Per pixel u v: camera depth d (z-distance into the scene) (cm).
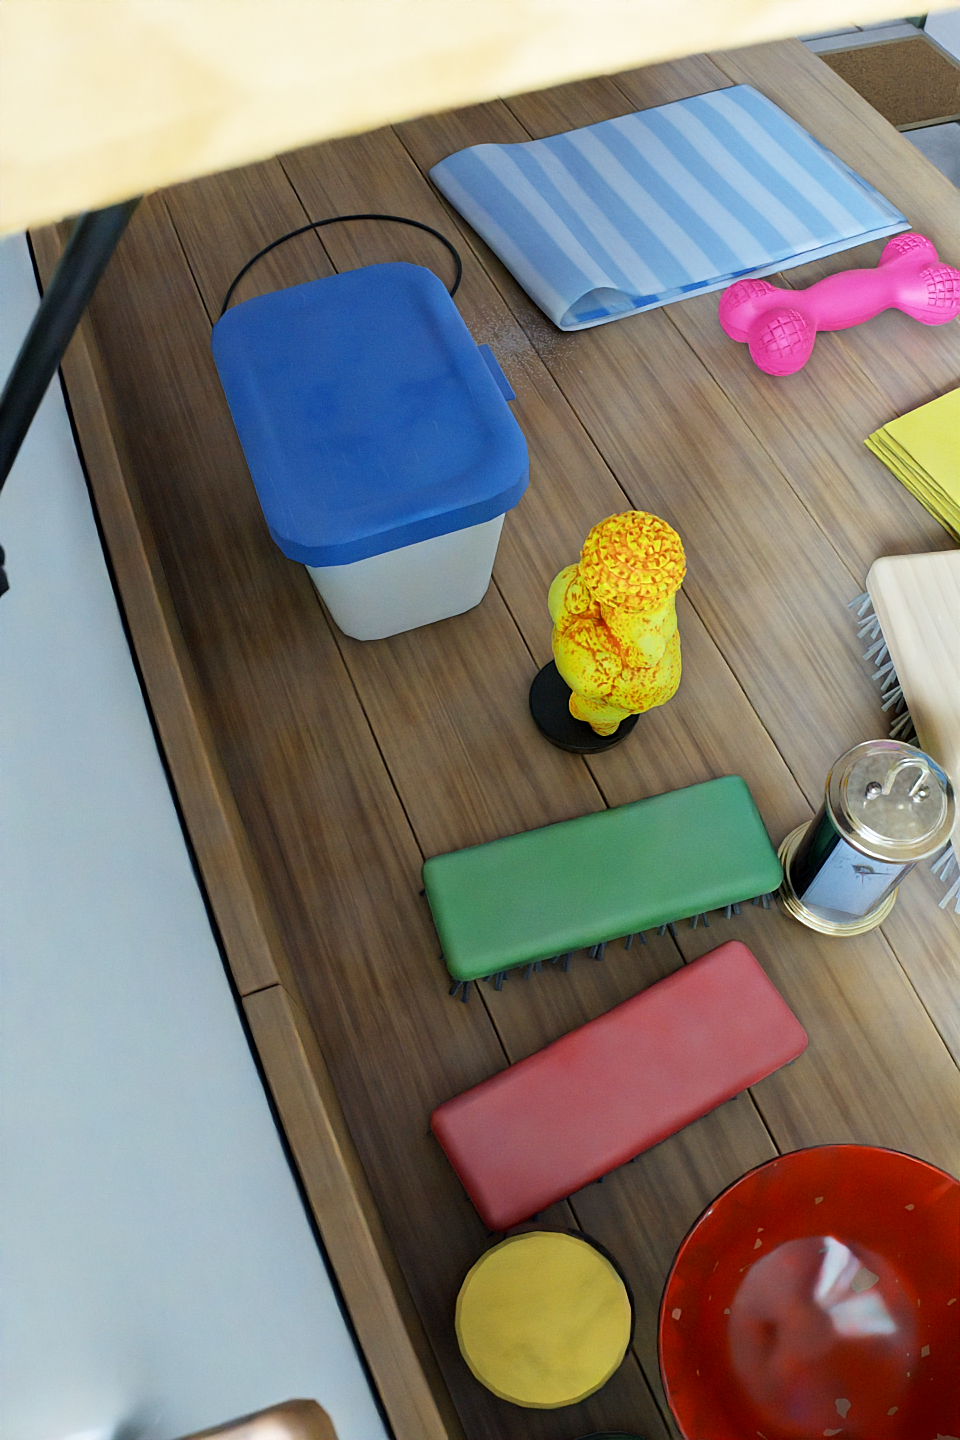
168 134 7.6
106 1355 15.4
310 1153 39.4
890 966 49.1
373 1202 43.6
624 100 80.8
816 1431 38.7
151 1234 20.2
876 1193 40.3
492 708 55.9
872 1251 41.7
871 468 62.7
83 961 23.4
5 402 20.3
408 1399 35.3
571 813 53.1
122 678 45.0
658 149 76.7
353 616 54.7
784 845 51.0
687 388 65.9
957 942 49.6
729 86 81.8
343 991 49.3
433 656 57.4
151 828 38.8
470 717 55.7
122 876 30.9
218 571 60.3
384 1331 36.4
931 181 75.8
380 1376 35.7
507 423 49.6
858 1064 47.1
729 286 65.6
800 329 63.0
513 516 61.5
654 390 65.9
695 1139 45.9
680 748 54.6
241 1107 35.1
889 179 75.8
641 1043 44.0
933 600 52.6
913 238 66.7
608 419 64.8
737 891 47.1
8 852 21.0
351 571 50.4
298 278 71.6
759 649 57.2
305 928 50.7
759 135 77.2
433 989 49.3
